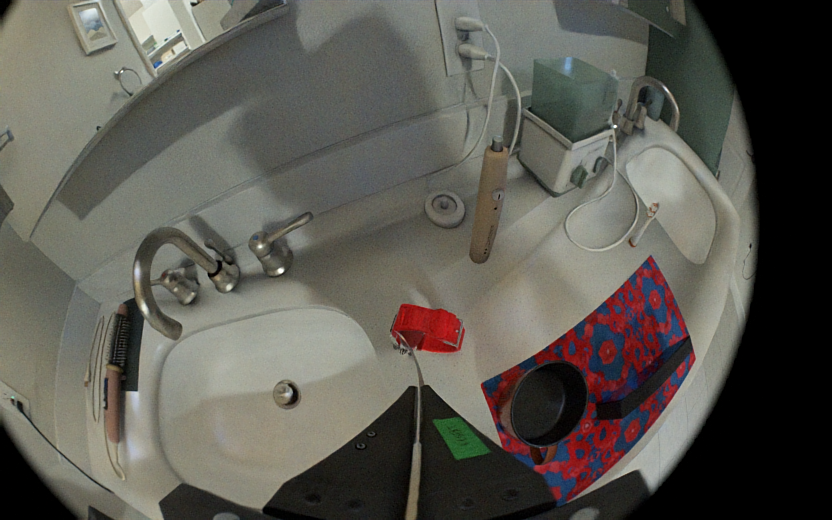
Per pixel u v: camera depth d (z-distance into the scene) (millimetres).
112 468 136
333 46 256
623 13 175
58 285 332
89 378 289
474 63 292
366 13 231
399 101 327
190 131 284
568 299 215
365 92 309
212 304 359
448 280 285
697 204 186
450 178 389
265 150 337
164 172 311
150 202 338
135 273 199
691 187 206
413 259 318
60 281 344
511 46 277
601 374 142
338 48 259
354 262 341
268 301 337
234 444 324
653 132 289
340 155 348
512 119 356
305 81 281
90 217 309
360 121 339
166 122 262
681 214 255
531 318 221
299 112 310
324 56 263
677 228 261
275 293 342
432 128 345
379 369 364
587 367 157
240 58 239
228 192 364
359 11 228
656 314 135
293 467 283
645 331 135
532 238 280
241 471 270
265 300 339
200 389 385
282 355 440
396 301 288
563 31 249
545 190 317
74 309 356
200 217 364
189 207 368
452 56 282
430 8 233
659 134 277
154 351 322
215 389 406
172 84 231
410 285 296
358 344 407
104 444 178
